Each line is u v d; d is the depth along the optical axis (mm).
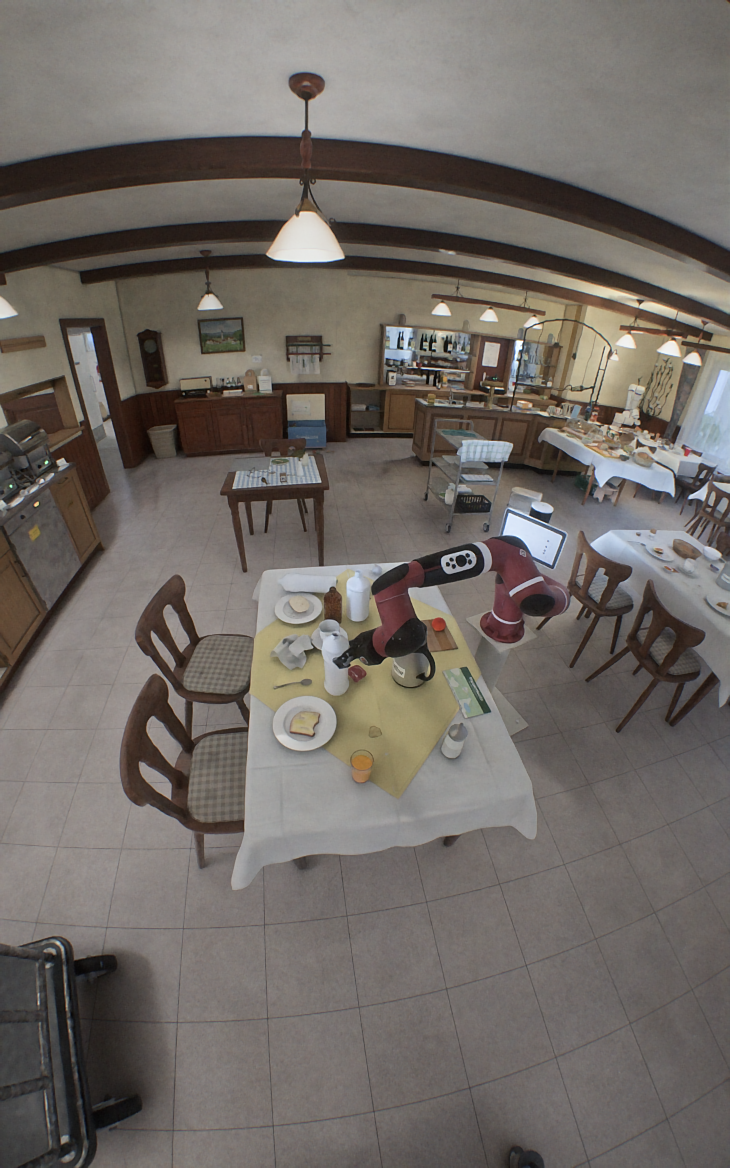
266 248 3307
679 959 1034
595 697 2150
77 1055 646
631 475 3843
